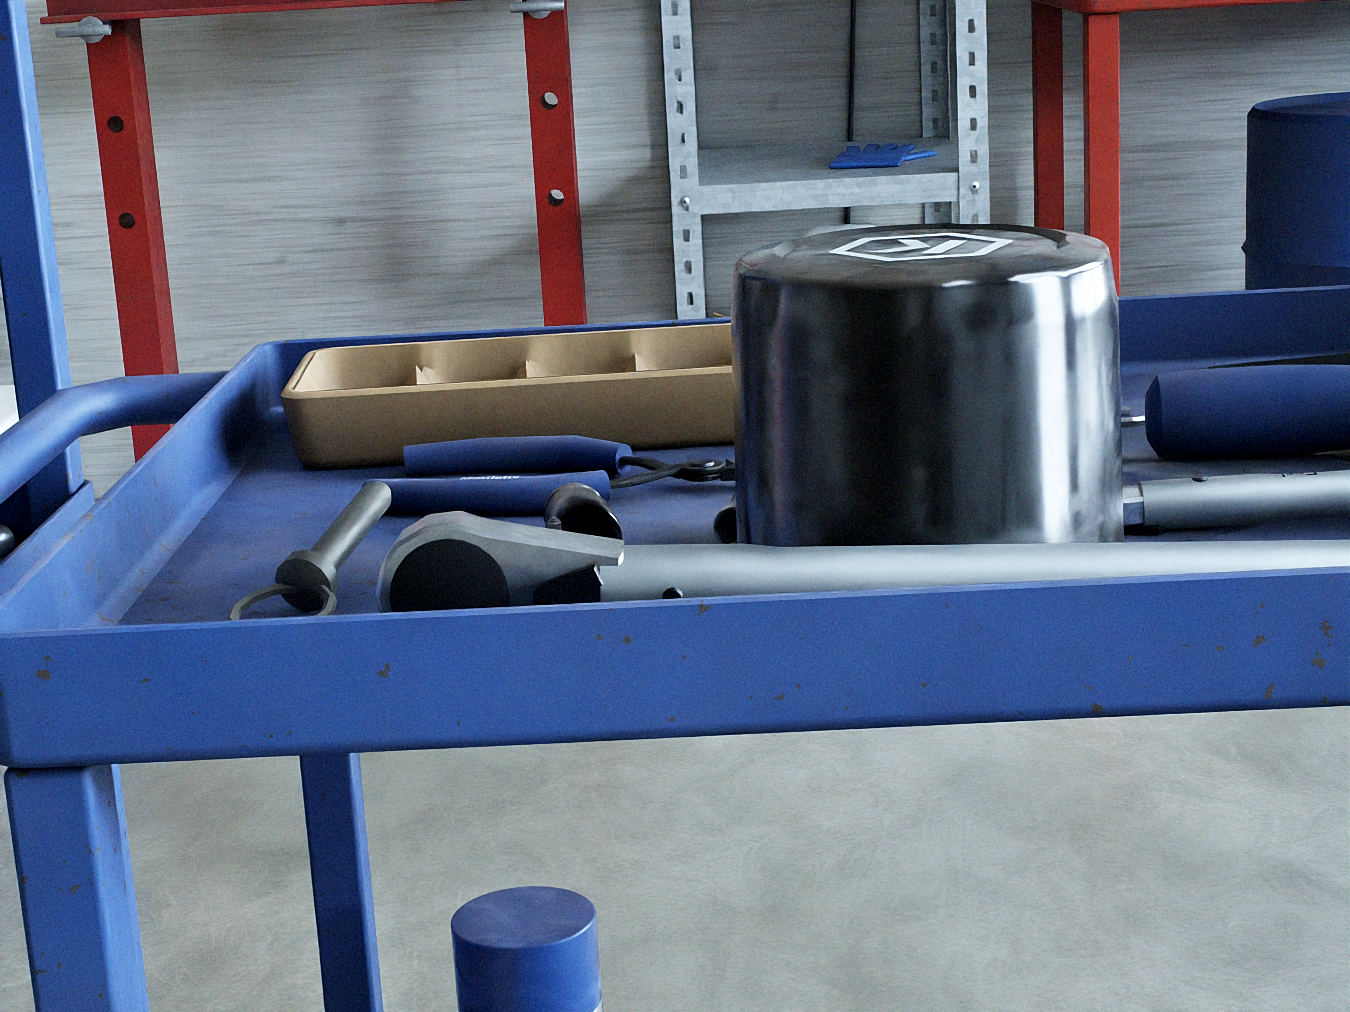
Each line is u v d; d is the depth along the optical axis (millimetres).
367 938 1082
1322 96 2985
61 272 3175
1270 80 3091
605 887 2014
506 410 923
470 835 2147
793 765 2277
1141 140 3113
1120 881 1968
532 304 3180
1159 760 2236
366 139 3123
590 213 3146
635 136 3119
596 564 626
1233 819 2085
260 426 1008
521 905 1033
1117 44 2580
